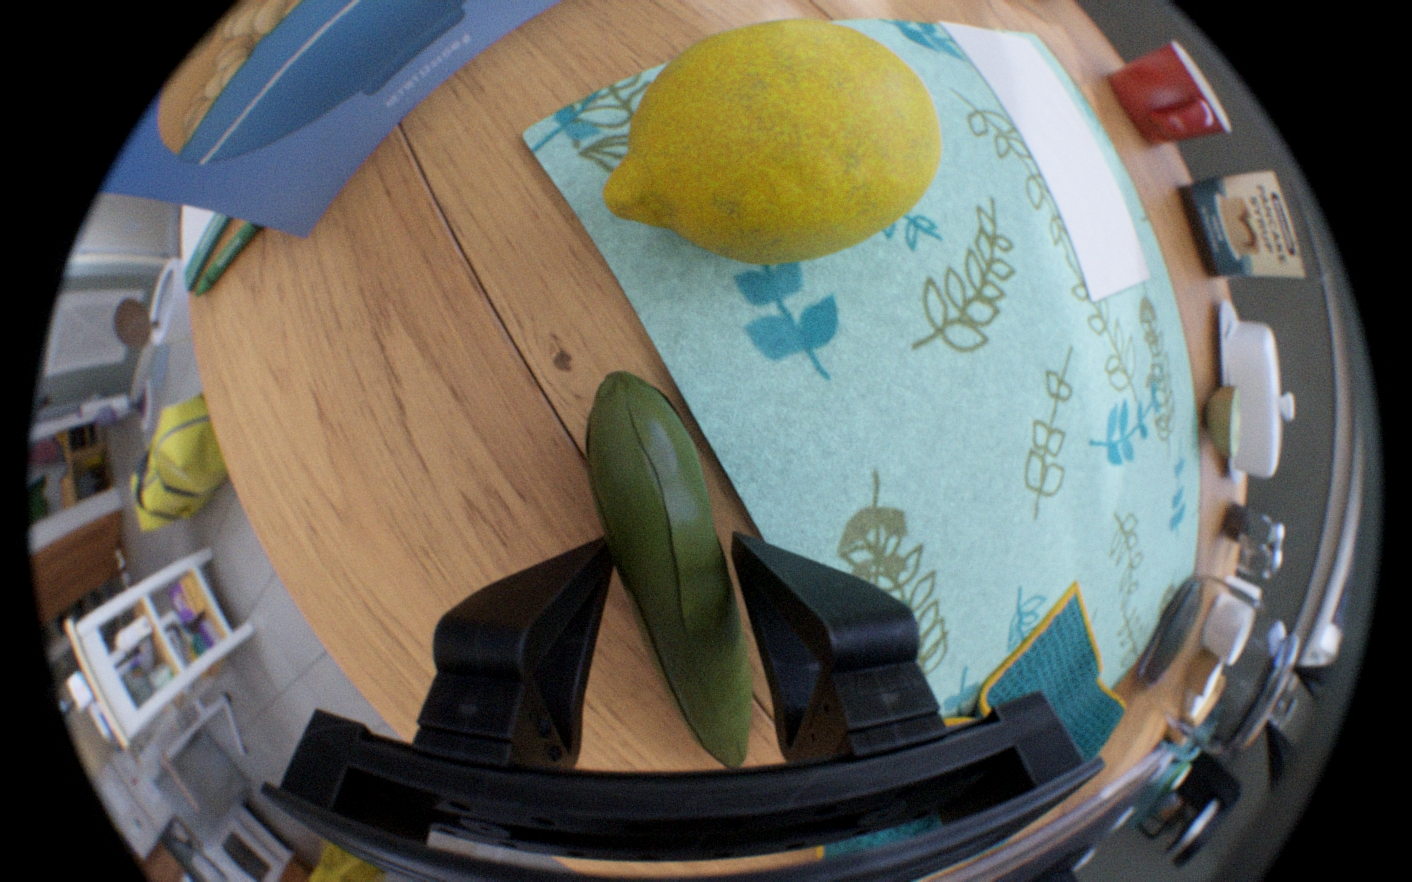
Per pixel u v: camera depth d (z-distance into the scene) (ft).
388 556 0.486
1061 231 0.415
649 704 0.566
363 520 0.471
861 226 0.276
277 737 3.579
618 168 0.275
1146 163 0.361
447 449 0.459
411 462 0.459
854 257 0.426
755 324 0.441
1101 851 2.203
